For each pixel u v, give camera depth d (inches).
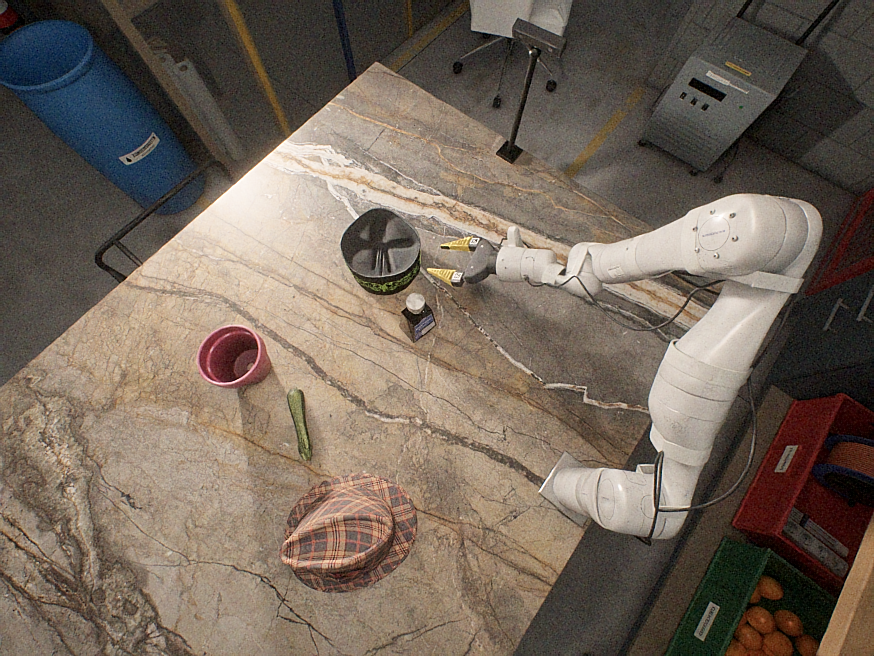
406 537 33.39
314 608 32.14
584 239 43.45
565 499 32.00
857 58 71.95
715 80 72.18
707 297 41.18
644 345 39.46
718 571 54.62
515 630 31.65
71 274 81.39
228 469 35.62
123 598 32.36
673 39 88.00
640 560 64.44
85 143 65.67
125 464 35.76
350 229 38.84
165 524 34.15
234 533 33.93
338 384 38.16
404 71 100.17
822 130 83.07
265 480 35.32
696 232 18.15
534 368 38.69
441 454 36.05
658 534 22.67
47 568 33.06
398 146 47.66
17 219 85.73
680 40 87.40
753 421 18.67
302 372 38.55
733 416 72.02
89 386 38.09
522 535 33.89
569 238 43.49
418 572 32.98
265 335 39.79
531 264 30.61
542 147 92.23
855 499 56.18
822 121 81.96
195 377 38.38
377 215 39.43
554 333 39.87
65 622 31.82
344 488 33.92
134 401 37.62
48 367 38.70
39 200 87.34
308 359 38.98
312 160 46.97
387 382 38.23
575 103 96.68
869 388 53.57
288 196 45.29
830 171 87.58
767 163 90.74
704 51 71.94
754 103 70.95
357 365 38.78
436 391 37.94
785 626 51.69
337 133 48.31
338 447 36.25
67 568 33.06
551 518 34.32
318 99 97.07
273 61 101.30
